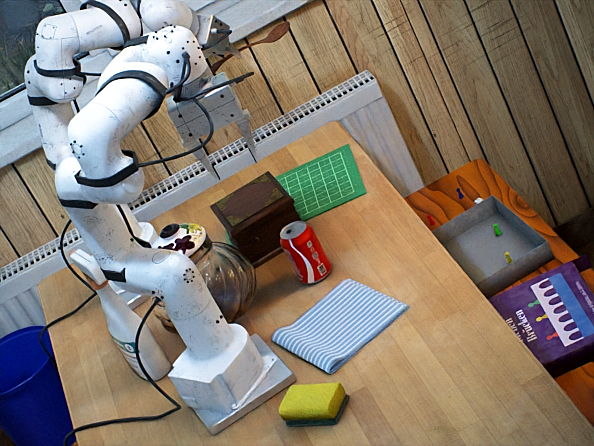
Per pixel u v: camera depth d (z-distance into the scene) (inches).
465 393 92.06
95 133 90.90
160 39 95.85
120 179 92.16
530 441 86.21
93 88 131.41
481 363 93.74
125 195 92.78
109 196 92.77
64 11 130.57
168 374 107.63
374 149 134.14
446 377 94.09
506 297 114.28
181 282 96.42
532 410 88.25
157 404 105.17
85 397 109.82
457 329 97.57
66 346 116.85
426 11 134.10
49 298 124.28
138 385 108.13
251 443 97.06
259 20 129.09
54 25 109.58
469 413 90.41
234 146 132.88
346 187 118.12
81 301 121.60
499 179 130.89
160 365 107.00
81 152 91.45
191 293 97.08
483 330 96.34
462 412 90.75
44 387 122.38
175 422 102.51
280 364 101.53
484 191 130.36
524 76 139.47
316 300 107.26
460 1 134.55
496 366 92.89
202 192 127.97
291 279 110.91
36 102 115.67
